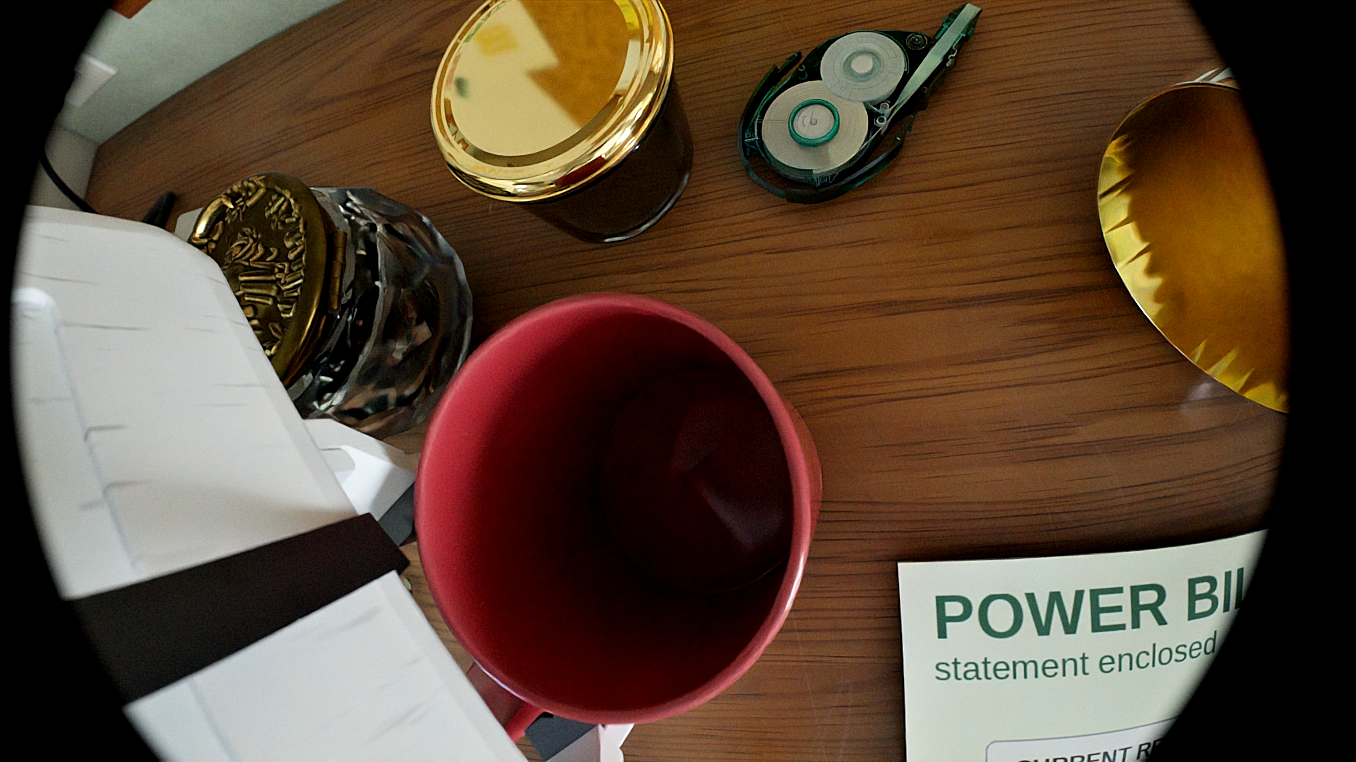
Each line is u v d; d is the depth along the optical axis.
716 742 0.176
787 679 0.174
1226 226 0.152
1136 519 0.150
